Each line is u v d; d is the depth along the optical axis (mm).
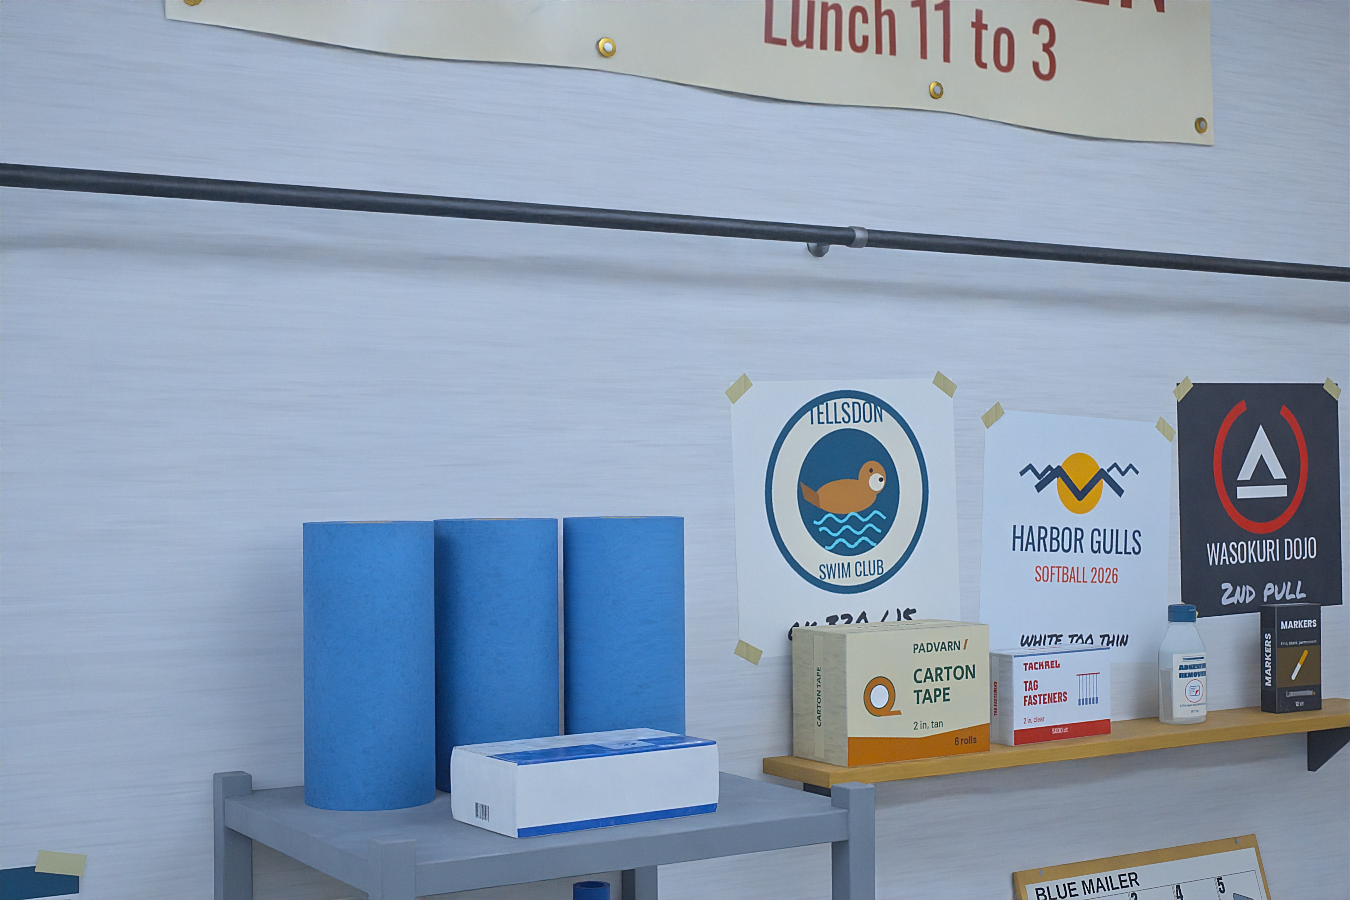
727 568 2179
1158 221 2554
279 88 1904
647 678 1885
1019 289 2421
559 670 2062
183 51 1852
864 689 2134
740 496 2190
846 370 2273
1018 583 2412
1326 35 2742
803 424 2238
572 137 2080
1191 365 2583
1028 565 2421
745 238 2199
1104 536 2492
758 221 2111
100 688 1801
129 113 1823
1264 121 2669
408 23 1968
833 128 2269
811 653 2177
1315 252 2721
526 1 2045
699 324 2164
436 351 1991
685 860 1650
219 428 1866
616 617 1881
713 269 2175
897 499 2311
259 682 1884
